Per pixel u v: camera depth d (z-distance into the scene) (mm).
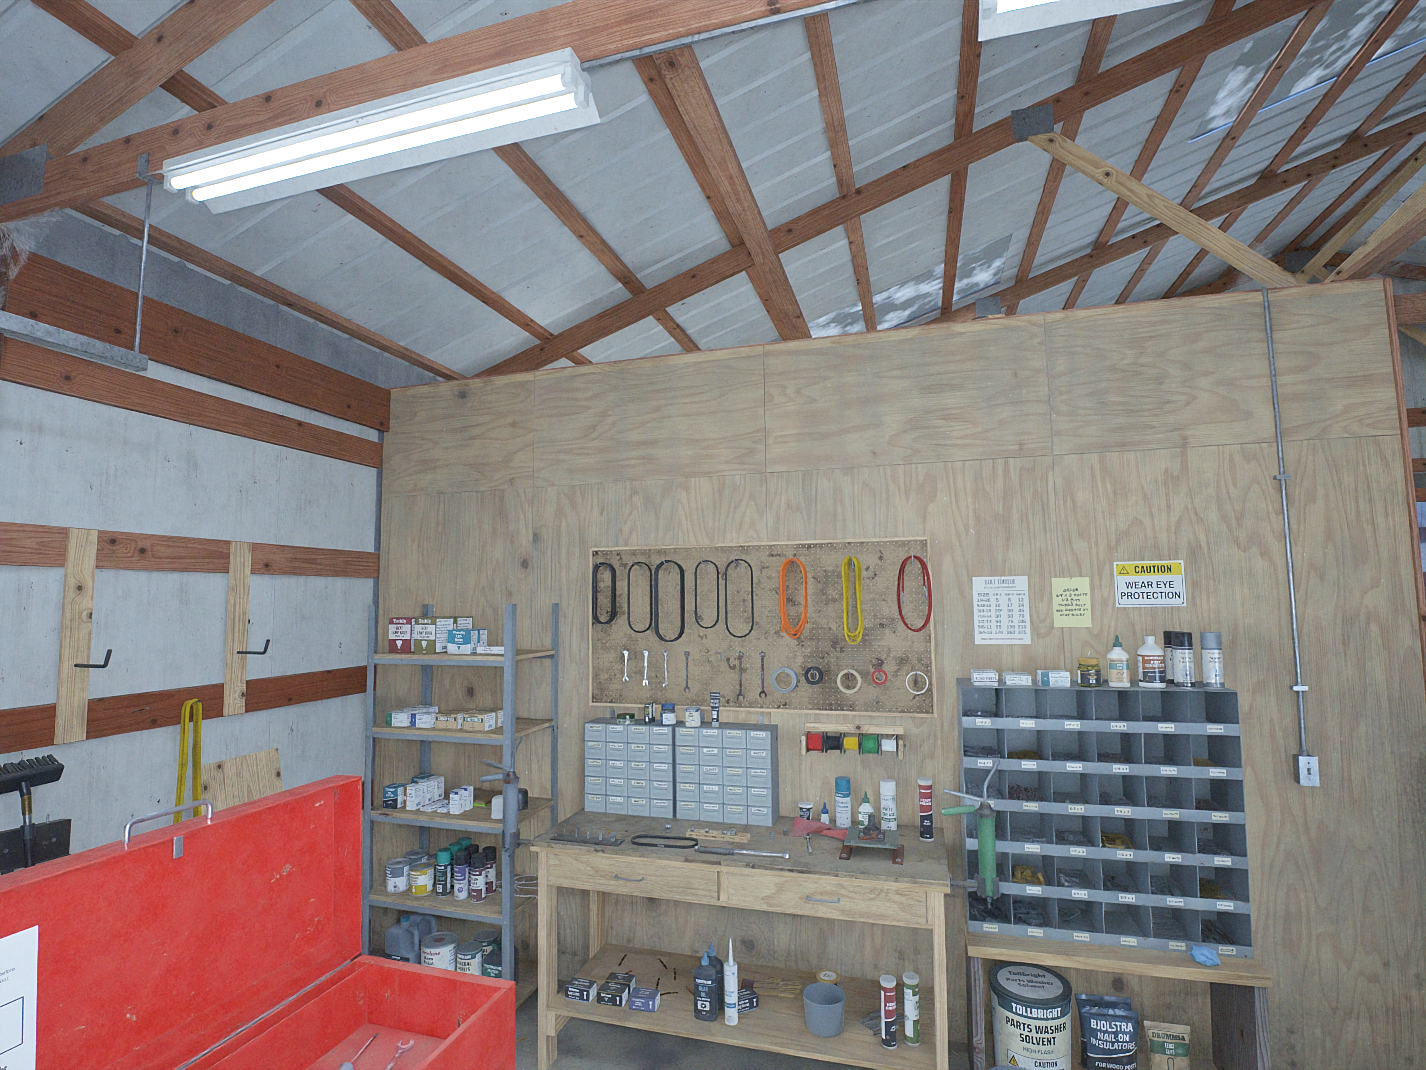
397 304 3547
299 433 3322
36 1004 832
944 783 2892
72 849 2369
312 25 2116
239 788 2952
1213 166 4895
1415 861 2415
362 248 3088
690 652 3225
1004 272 5639
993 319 2989
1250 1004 2227
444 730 3138
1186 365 2760
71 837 2369
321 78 1713
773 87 2962
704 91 1805
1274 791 2558
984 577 2911
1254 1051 2199
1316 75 4247
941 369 3033
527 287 3773
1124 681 2522
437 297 3600
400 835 3621
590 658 3364
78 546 2383
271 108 1754
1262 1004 2187
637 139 3002
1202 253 6596
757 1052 2811
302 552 3316
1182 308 2781
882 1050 2436
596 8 1496
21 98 2009
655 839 2784
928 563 2957
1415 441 7019
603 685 3335
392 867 3185
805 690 3061
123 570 2575
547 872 2772
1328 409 2608
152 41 1918
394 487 3812
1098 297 6976
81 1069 872
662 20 1447
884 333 3117
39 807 2282
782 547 3143
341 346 3641
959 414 2997
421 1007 1185
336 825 1291
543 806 3251
